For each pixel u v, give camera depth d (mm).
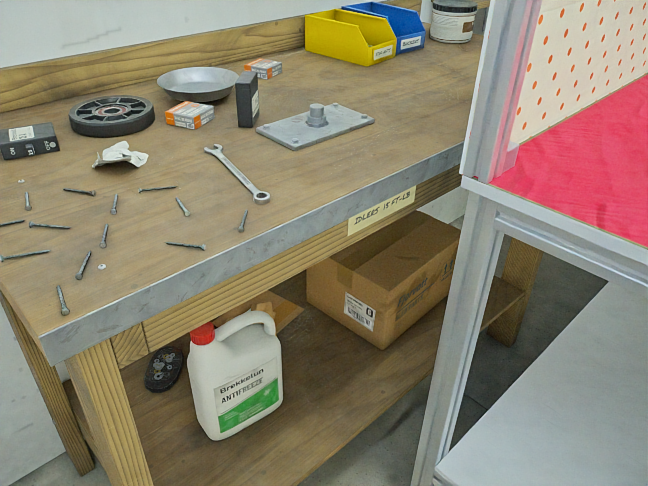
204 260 578
